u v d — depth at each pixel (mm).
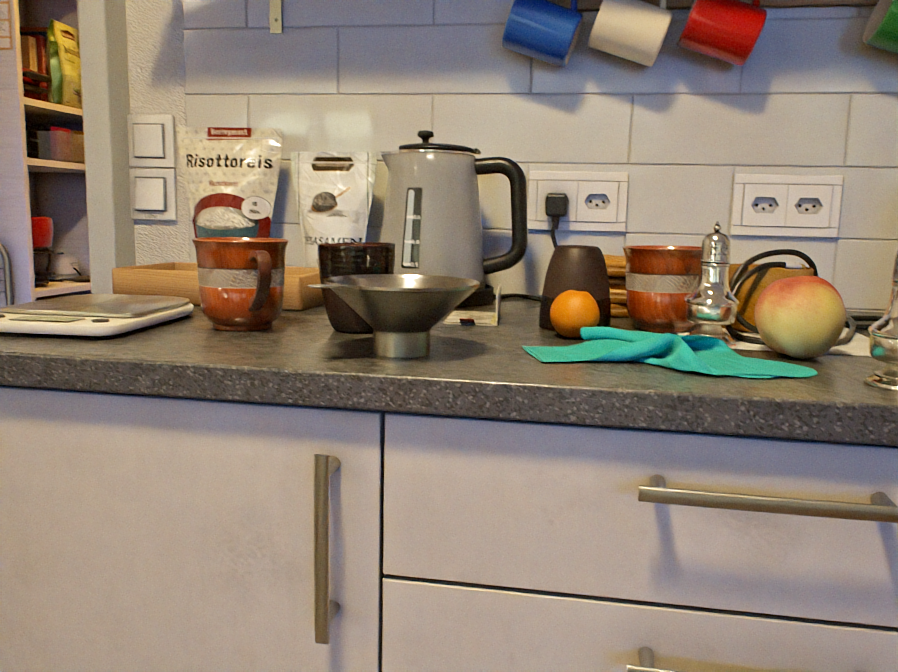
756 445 578
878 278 1114
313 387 616
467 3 1156
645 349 670
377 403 609
